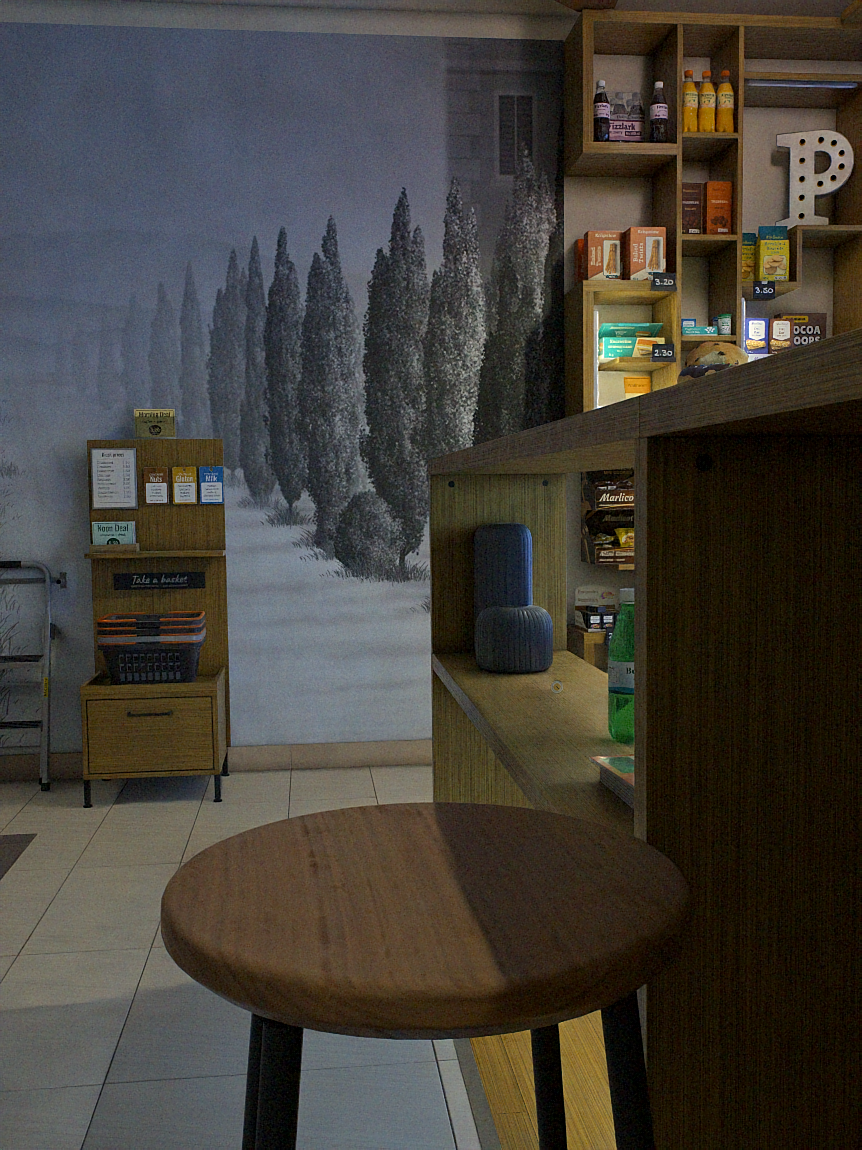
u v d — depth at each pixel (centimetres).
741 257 413.0
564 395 439.4
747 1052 96.5
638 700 95.6
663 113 406.8
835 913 96.5
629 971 57.7
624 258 417.8
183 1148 184.1
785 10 426.9
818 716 95.1
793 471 93.3
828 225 415.7
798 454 93.2
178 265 420.0
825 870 96.1
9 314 414.7
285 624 433.9
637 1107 61.7
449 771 259.1
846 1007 97.2
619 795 133.5
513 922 62.5
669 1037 95.7
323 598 434.7
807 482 93.5
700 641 93.5
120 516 415.7
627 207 436.8
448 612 256.4
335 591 435.1
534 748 159.8
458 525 255.2
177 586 419.5
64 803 393.3
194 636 388.1
